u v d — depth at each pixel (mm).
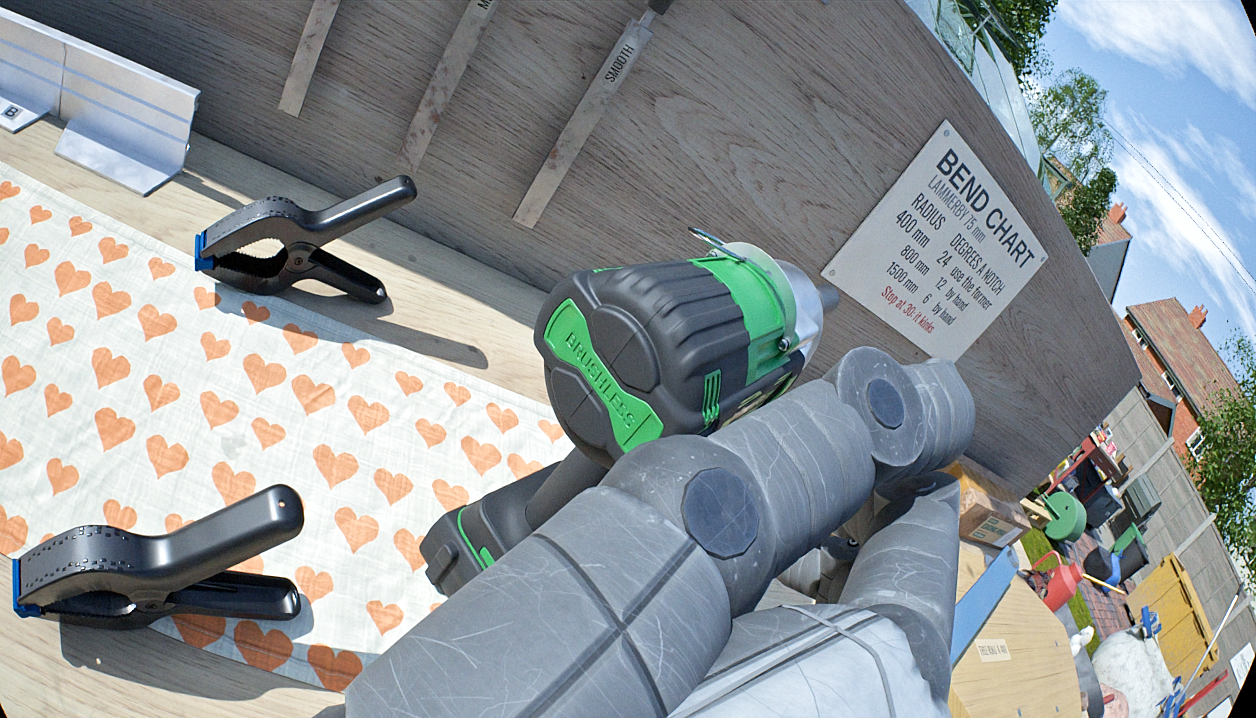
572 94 516
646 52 500
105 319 308
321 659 285
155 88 373
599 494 79
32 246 285
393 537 367
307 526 332
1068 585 893
